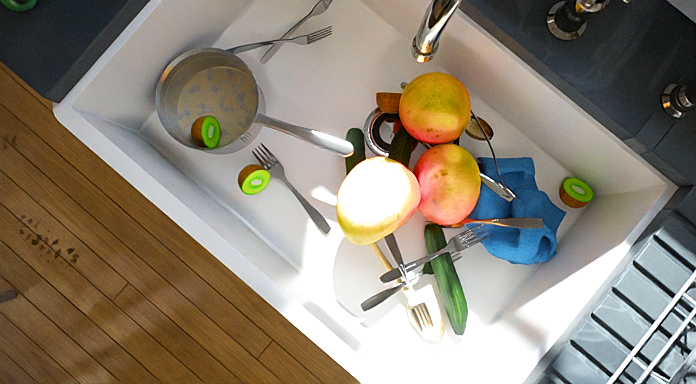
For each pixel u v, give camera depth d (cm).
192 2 78.7
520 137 91.9
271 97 92.6
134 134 88.4
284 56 93.1
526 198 88.1
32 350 155.1
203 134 86.6
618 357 65.2
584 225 85.6
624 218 74.7
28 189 158.4
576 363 65.2
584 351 65.9
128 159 70.8
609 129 70.2
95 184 158.4
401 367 82.7
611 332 66.1
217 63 90.7
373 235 78.5
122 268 156.7
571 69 67.8
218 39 93.0
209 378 154.3
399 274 86.6
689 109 65.3
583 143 77.8
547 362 66.5
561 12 65.2
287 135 92.1
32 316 155.7
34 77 68.0
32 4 65.6
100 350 155.0
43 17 68.5
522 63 71.5
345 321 81.8
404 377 77.7
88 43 68.3
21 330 155.8
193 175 91.6
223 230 74.4
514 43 68.9
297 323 69.2
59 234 157.4
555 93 71.2
